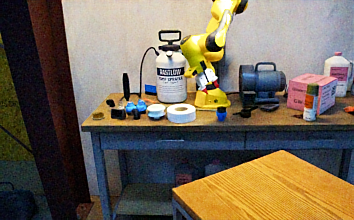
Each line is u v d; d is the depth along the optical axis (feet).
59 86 7.192
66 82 7.153
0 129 8.092
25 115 6.207
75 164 7.887
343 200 2.963
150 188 7.872
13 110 7.872
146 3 6.861
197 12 6.854
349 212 2.791
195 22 6.932
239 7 5.740
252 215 2.829
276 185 3.264
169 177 8.336
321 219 2.725
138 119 5.800
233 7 5.447
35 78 5.838
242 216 2.822
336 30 6.751
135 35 7.121
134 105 6.339
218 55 5.807
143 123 5.607
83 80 7.576
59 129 7.178
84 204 8.236
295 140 5.558
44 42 6.468
